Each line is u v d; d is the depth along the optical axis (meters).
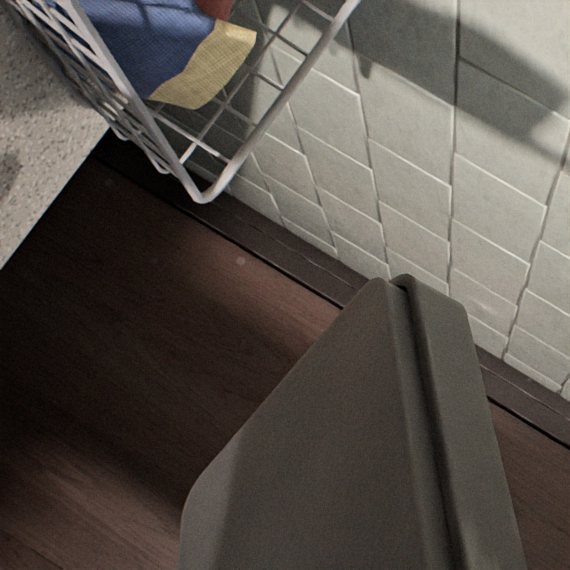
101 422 1.766
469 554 0.065
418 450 0.072
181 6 0.576
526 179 1.002
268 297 1.823
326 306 1.823
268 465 0.087
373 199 1.361
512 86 0.844
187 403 1.778
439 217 1.268
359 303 0.088
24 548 1.716
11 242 0.673
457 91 0.912
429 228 1.334
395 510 0.069
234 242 1.850
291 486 0.082
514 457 1.777
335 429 0.081
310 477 0.080
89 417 1.767
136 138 0.604
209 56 0.612
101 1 0.545
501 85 0.852
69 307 1.807
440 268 1.482
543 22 0.728
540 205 1.043
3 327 1.796
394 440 0.073
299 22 0.974
